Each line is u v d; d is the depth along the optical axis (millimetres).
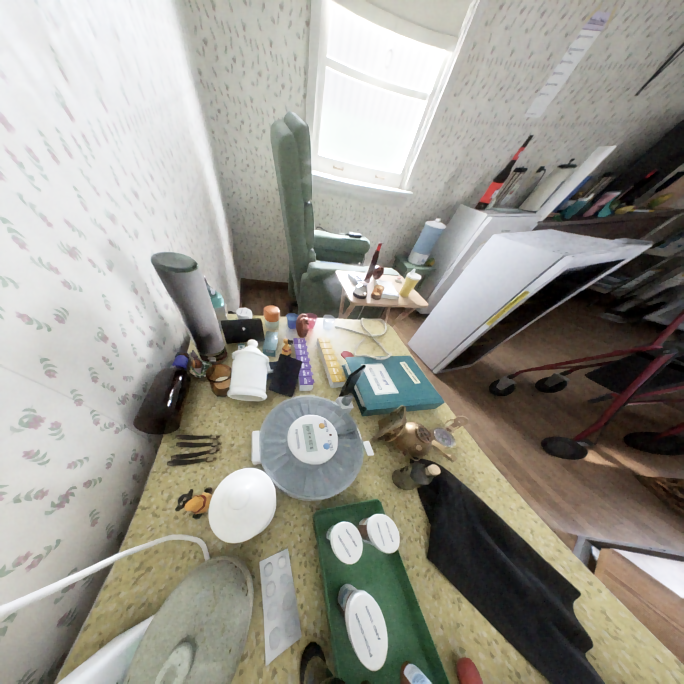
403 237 2077
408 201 1867
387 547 253
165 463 332
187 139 837
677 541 1217
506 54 1524
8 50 278
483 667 271
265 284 2176
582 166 1741
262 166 1548
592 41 1616
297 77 1364
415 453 369
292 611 258
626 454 1515
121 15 546
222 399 423
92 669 184
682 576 1125
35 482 212
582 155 2007
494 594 308
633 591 984
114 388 294
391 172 1731
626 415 1760
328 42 1346
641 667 309
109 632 239
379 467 388
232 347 525
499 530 351
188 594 198
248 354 376
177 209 606
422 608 283
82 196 303
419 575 301
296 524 309
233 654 190
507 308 1267
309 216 1110
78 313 260
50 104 302
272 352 532
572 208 1968
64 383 236
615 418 1723
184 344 531
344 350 597
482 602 300
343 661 245
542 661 284
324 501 335
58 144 294
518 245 1201
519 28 1486
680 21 1701
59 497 229
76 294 262
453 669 264
